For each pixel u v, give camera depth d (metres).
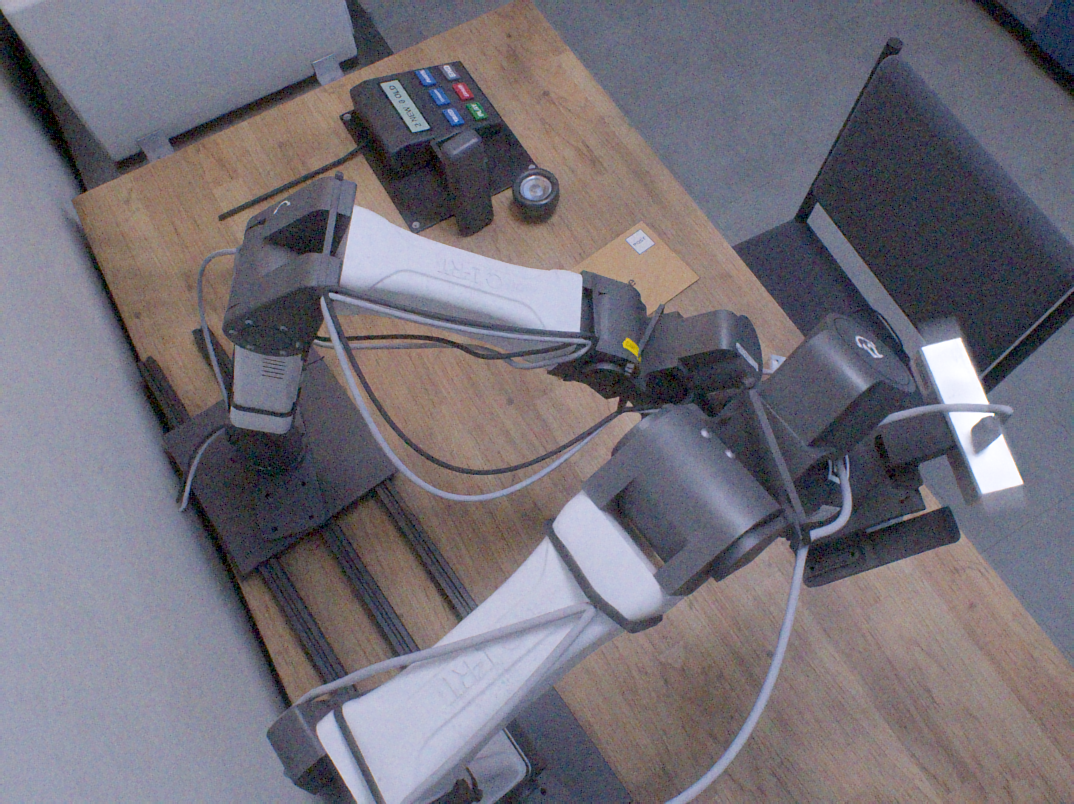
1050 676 0.910
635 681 0.920
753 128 2.166
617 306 0.697
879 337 1.386
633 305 0.707
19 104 1.306
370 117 1.169
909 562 0.963
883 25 2.293
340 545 0.973
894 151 1.200
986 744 0.885
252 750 0.781
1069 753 0.880
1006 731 0.890
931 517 0.530
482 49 1.292
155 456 0.992
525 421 1.046
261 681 0.925
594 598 0.406
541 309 0.665
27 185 1.086
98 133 1.322
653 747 0.893
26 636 0.505
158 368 1.067
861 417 0.445
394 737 0.430
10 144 1.114
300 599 0.947
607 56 2.277
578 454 1.027
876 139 1.222
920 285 1.242
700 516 0.409
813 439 0.435
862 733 0.893
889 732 0.893
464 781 0.541
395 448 1.036
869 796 0.869
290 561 0.984
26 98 1.386
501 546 0.984
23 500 0.597
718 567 0.417
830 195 1.345
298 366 0.759
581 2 2.359
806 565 0.579
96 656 0.579
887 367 0.451
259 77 1.391
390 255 0.626
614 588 0.414
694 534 0.408
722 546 0.404
